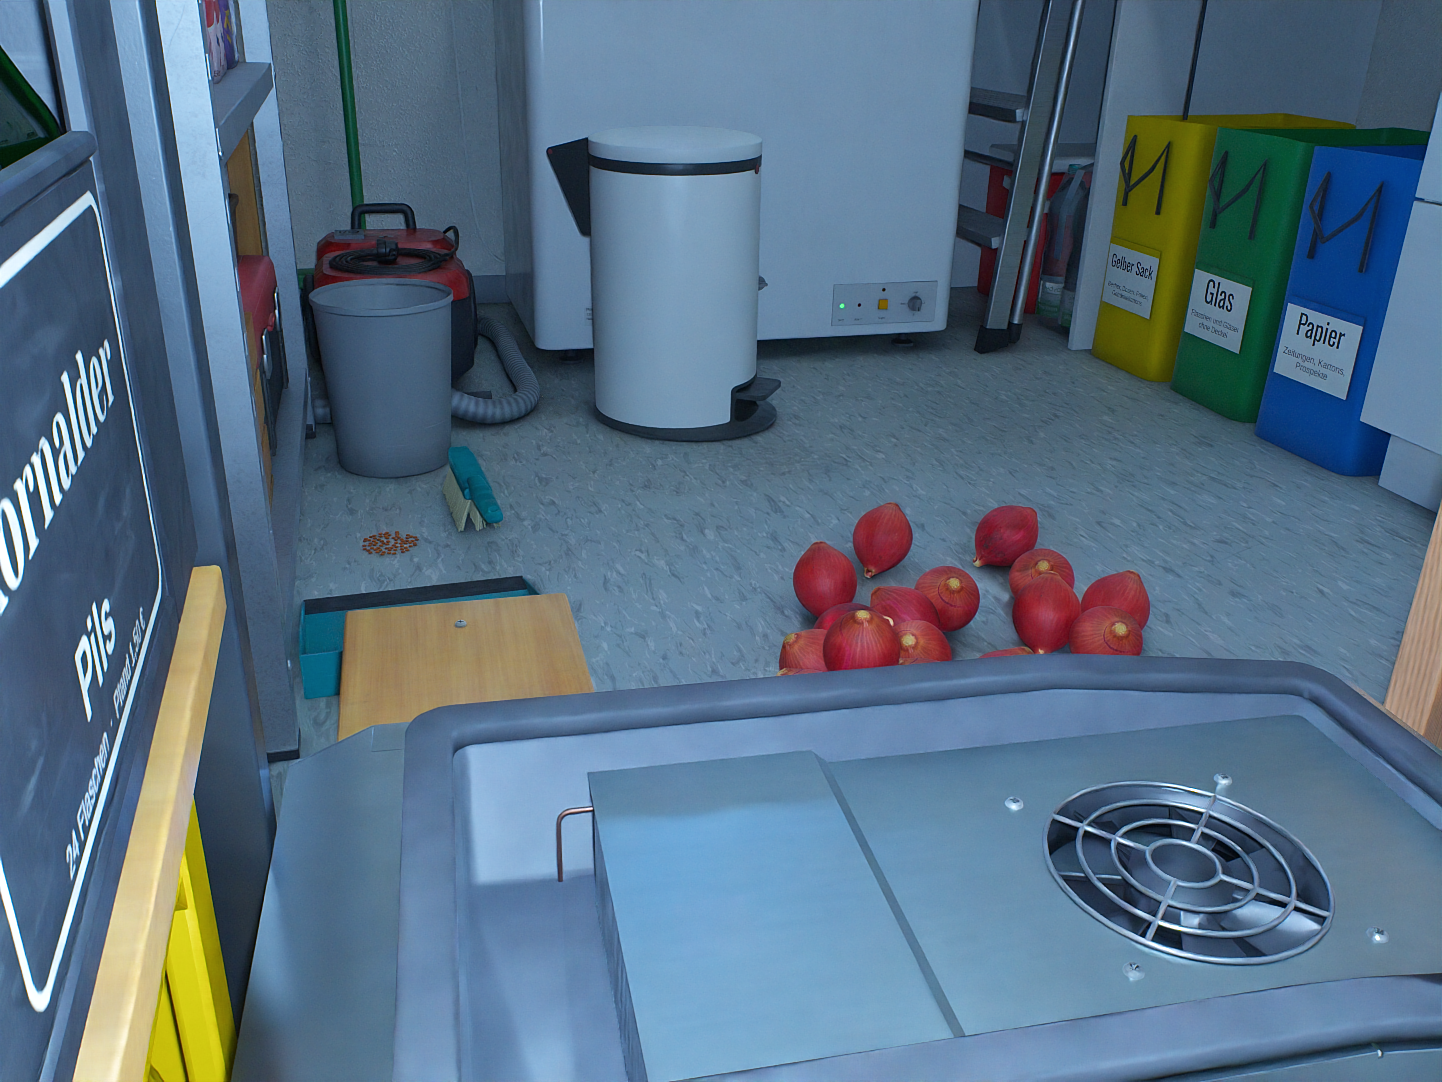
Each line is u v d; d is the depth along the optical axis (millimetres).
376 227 2527
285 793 499
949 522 1602
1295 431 1874
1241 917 505
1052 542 1551
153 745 323
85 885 236
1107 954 465
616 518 1586
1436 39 2199
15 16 320
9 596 206
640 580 1421
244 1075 370
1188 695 609
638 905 471
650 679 1217
